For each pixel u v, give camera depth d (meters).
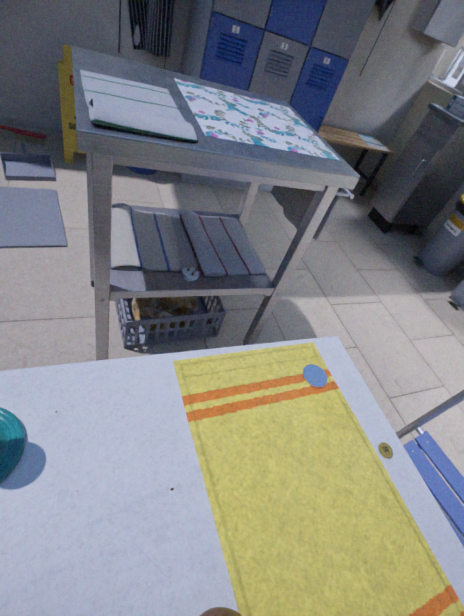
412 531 0.443
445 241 2.404
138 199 2.054
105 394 0.443
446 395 1.721
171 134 0.691
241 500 0.405
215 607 0.308
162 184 2.255
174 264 1.122
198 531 0.373
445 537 0.454
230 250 1.271
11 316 1.284
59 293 1.420
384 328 1.938
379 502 0.455
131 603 0.318
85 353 1.274
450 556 0.439
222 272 1.162
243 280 1.185
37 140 2.140
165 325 1.405
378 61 2.599
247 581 0.354
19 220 1.622
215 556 0.362
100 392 0.443
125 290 0.991
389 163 3.233
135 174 2.236
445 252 2.430
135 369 0.480
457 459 1.471
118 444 0.407
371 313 1.996
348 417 0.533
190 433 0.443
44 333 1.278
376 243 2.632
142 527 0.360
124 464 0.395
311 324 1.770
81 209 1.828
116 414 0.430
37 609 0.297
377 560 0.406
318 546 0.397
